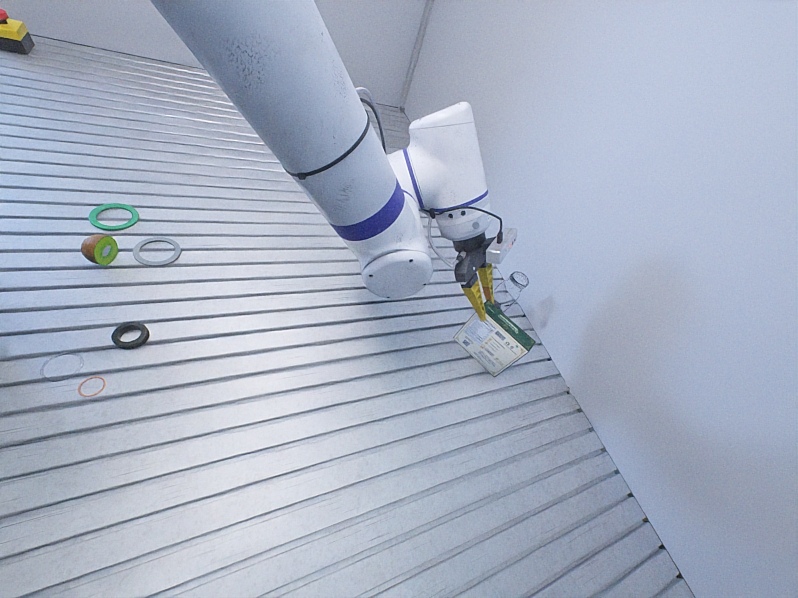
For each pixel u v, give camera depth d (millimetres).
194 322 577
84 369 484
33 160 678
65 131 758
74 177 688
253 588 401
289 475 493
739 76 457
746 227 462
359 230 351
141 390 491
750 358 469
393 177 344
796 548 445
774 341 446
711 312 505
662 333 569
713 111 484
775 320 444
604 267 654
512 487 587
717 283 496
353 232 355
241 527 441
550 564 520
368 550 468
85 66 918
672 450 570
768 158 438
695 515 548
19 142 694
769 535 468
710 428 519
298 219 814
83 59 935
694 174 510
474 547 501
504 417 655
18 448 413
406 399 613
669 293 554
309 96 239
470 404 648
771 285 444
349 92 265
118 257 607
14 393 444
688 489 554
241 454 482
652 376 590
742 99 456
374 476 518
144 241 639
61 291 540
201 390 515
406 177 478
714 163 488
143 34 997
